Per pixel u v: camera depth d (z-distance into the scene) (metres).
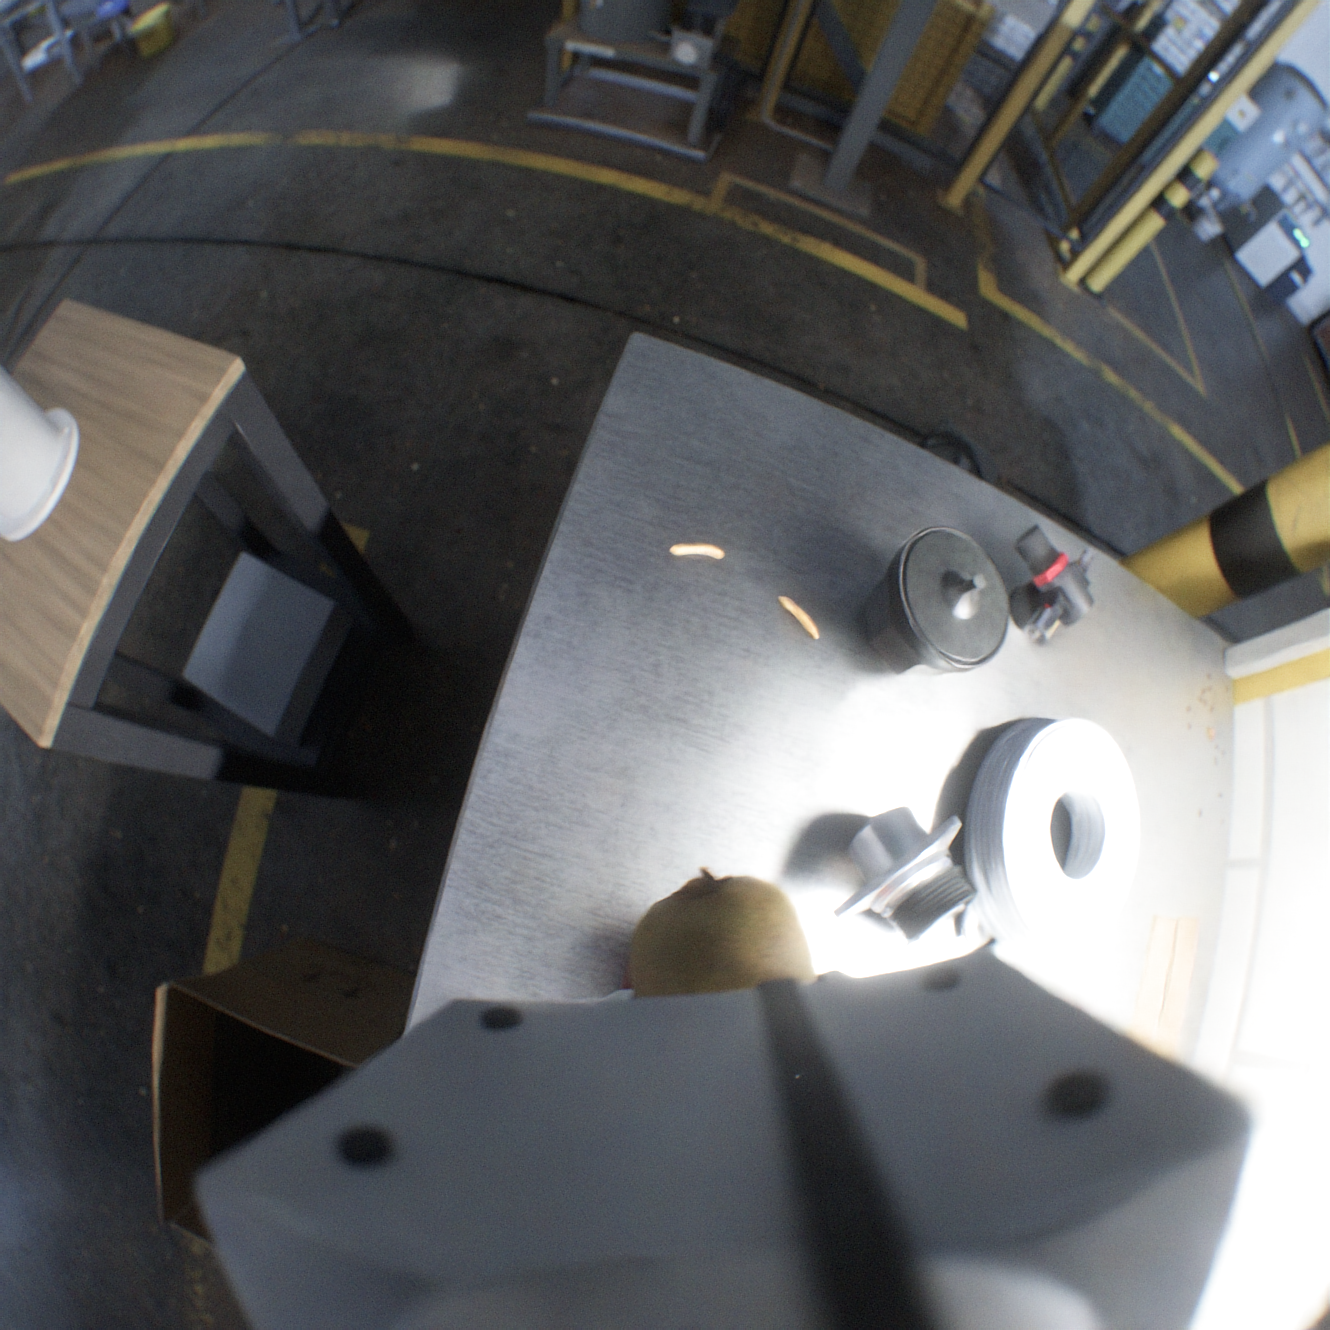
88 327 0.366
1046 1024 0.054
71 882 0.864
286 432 1.193
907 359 1.570
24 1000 0.743
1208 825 0.469
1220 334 2.342
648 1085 0.059
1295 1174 0.220
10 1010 0.718
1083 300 1.927
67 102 1.342
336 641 0.951
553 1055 0.069
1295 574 0.528
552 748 0.374
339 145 1.437
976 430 1.559
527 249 1.425
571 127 1.571
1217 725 0.501
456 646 1.166
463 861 0.349
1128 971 0.414
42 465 0.309
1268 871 0.420
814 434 0.464
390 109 1.515
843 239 1.661
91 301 1.153
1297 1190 0.206
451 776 1.110
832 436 0.467
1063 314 1.850
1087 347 1.832
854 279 1.616
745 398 0.460
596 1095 0.057
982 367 1.638
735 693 0.404
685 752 0.389
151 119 1.371
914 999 0.073
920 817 0.408
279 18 1.657
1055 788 0.376
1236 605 1.718
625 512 0.418
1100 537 1.582
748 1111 0.051
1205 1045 0.415
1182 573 0.701
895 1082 0.052
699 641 0.407
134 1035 0.824
